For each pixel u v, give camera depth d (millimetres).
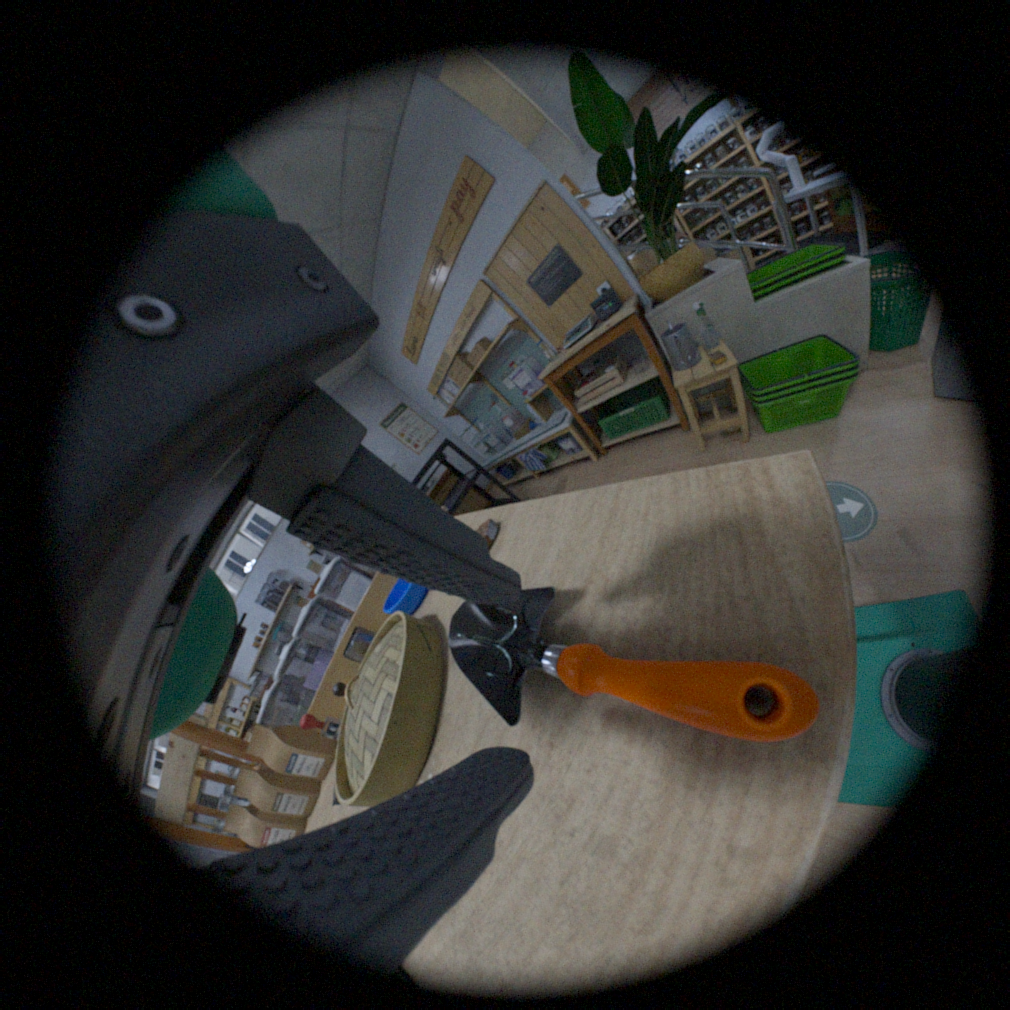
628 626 103
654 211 423
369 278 1204
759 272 457
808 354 441
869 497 283
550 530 208
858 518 304
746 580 70
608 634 108
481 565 56
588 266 845
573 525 187
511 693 107
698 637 74
